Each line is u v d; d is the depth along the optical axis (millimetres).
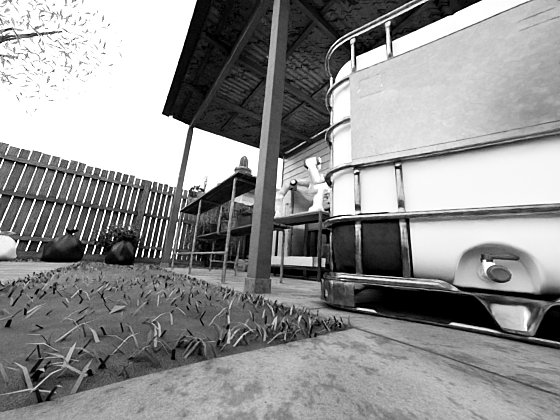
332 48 1027
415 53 789
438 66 737
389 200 742
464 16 776
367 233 748
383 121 785
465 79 686
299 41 2350
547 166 574
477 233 605
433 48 761
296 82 2972
